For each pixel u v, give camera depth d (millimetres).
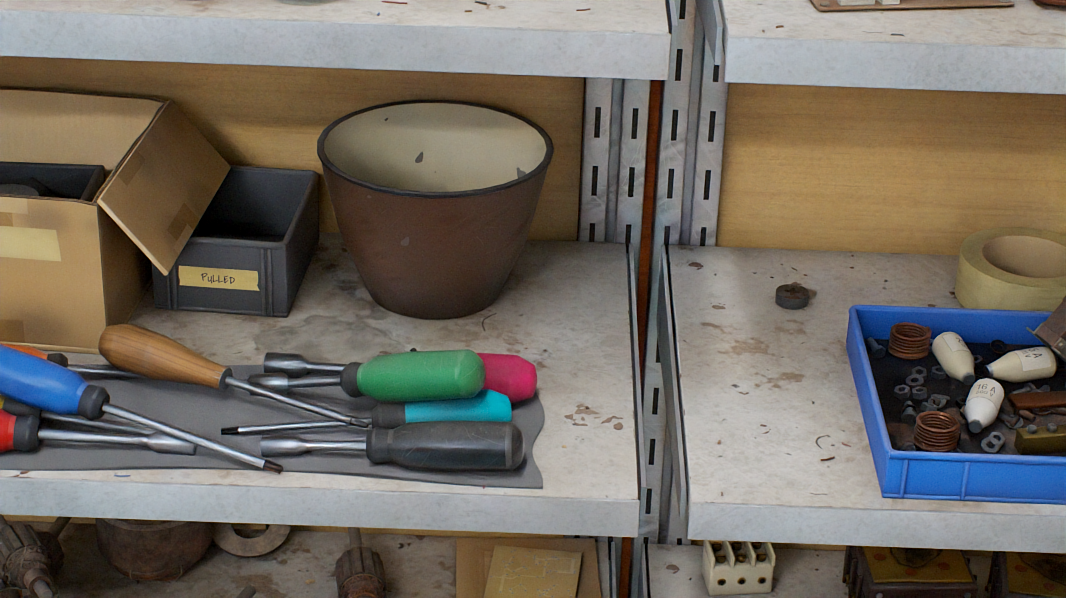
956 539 1289
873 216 1615
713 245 1612
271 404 1367
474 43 1138
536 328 1480
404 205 1406
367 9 1157
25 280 1402
